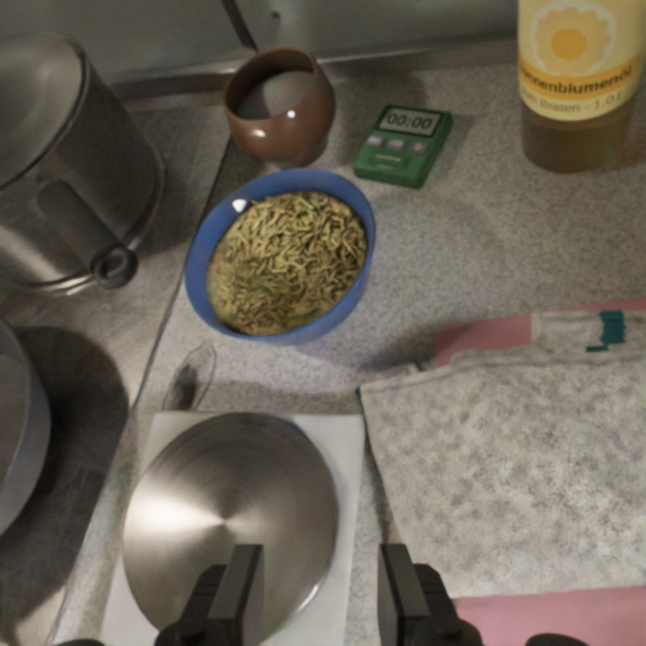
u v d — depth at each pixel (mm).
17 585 417
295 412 395
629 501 297
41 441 428
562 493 308
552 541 300
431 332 408
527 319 386
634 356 340
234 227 430
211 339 461
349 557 348
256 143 463
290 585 339
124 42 571
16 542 432
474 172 453
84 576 409
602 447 317
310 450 370
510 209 430
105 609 376
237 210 433
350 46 522
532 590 299
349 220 404
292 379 425
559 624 311
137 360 469
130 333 483
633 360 339
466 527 317
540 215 421
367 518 368
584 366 343
